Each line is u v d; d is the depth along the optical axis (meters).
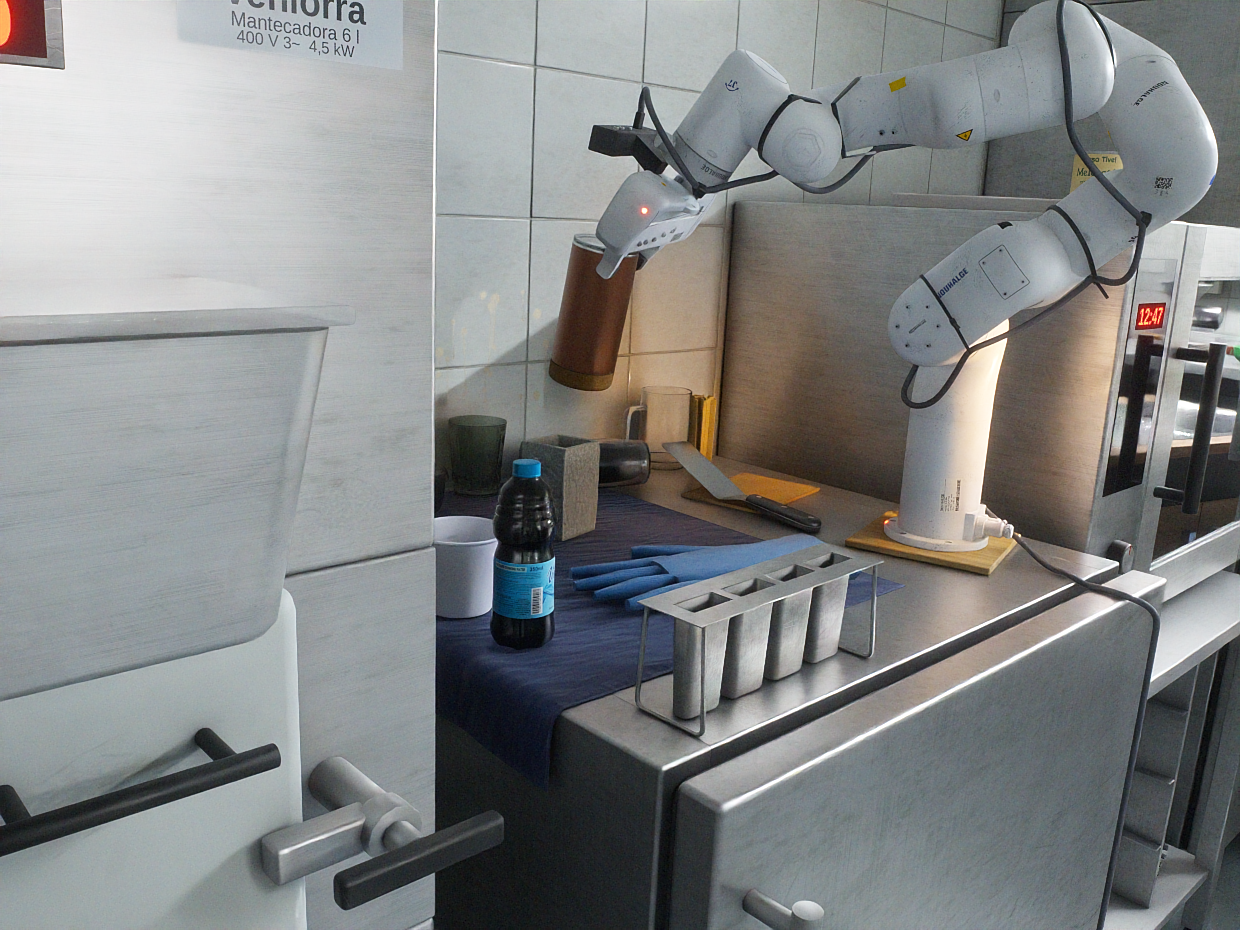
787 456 1.737
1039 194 2.188
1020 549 1.311
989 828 1.029
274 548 0.421
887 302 1.561
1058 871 1.190
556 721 0.839
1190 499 1.469
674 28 1.591
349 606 0.611
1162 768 1.820
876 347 1.585
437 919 1.024
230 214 0.518
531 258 1.498
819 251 1.639
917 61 2.026
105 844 0.493
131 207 0.486
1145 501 1.493
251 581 0.418
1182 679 1.777
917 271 1.518
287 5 0.515
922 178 2.116
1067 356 1.372
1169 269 1.382
